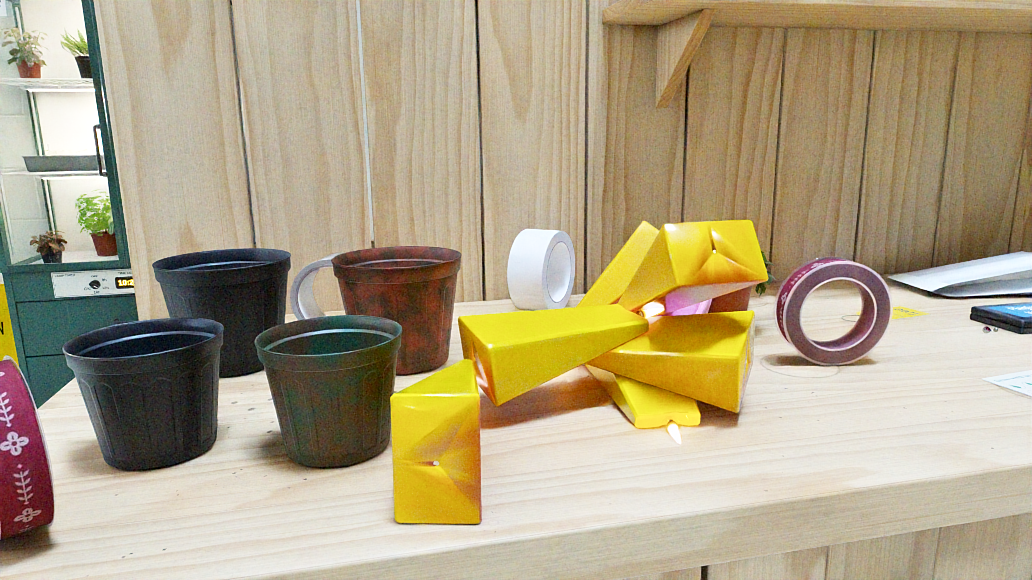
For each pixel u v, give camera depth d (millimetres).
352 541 391
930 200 1094
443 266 645
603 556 408
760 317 851
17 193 2714
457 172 918
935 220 1105
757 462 477
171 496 443
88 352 501
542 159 940
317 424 464
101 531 405
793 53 989
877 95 1034
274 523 410
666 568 420
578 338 548
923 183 1085
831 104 1020
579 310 601
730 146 998
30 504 371
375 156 890
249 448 511
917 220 1097
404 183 905
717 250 525
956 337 756
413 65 877
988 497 467
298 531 401
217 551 383
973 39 1050
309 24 840
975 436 512
